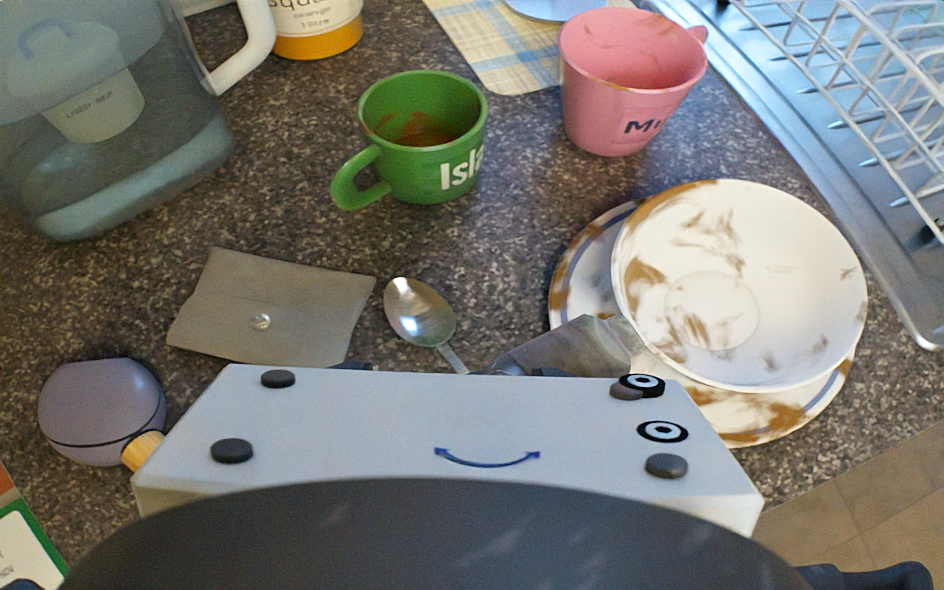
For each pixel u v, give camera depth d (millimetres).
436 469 93
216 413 106
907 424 387
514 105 487
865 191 464
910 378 400
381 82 399
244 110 489
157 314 422
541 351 187
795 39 531
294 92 495
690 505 86
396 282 419
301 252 439
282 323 407
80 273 434
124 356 410
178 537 53
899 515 1190
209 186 461
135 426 364
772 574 55
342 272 423
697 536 56
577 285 414
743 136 478
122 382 372
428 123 458
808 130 479
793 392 387
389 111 430
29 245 444
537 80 495
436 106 437
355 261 436
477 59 505
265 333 403
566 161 466
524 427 107
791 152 468
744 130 480
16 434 387
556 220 447
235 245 442
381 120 432
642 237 394
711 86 498
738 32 531
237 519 54
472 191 457
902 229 451
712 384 330
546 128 478
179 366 408
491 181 460
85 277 433
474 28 520
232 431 101
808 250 388
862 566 1150
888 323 416
